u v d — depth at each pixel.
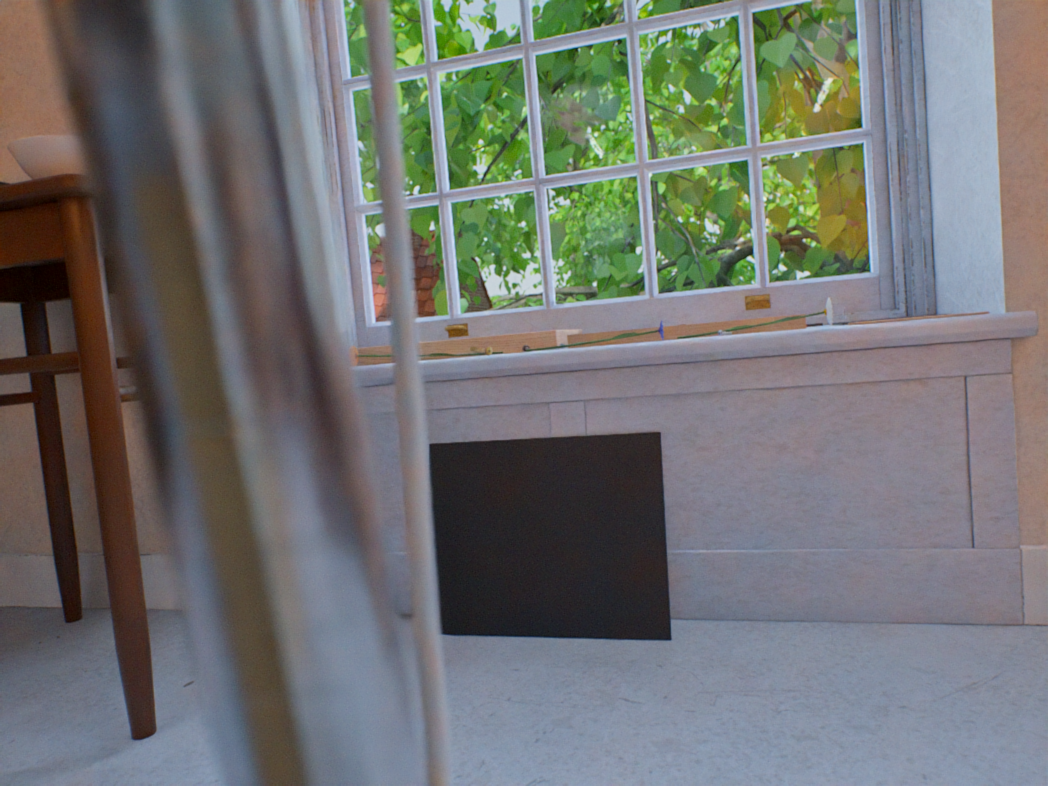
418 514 0.204
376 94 0.196
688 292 1.535
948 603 1.068
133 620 0.928
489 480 1.217
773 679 0.952
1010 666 0.932
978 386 1.033
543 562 1.169
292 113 0.093
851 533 1.100
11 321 1.507
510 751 0.837
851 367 1.075
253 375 0.090
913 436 1.066
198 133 0.085
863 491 1.091
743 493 1.137
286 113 0.092
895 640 1.034
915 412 1.063
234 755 0.099
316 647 0.096
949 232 1.251
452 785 0.782
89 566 1.488
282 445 0.092
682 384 1.141
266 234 0.089
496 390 1.223
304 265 0.094
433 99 1.638
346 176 1.706
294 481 0.093
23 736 0.975
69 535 1.415
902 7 1.343
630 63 1.523
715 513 1.151
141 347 0.090
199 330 0.088
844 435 1.091
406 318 0.200
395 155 0.198
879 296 1.430
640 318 1.556
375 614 0.103
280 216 0.091
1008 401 1.025
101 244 0.092
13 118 1.461
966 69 1.116
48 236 0.913
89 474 1.488
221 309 0.088
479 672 1.048
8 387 1.524
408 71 1.648
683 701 0.916
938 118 1.268
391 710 0.105
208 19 0.084
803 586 1.119
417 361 0.203
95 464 0.910
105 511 0.913
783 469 1.118
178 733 0.946
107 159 0.086
